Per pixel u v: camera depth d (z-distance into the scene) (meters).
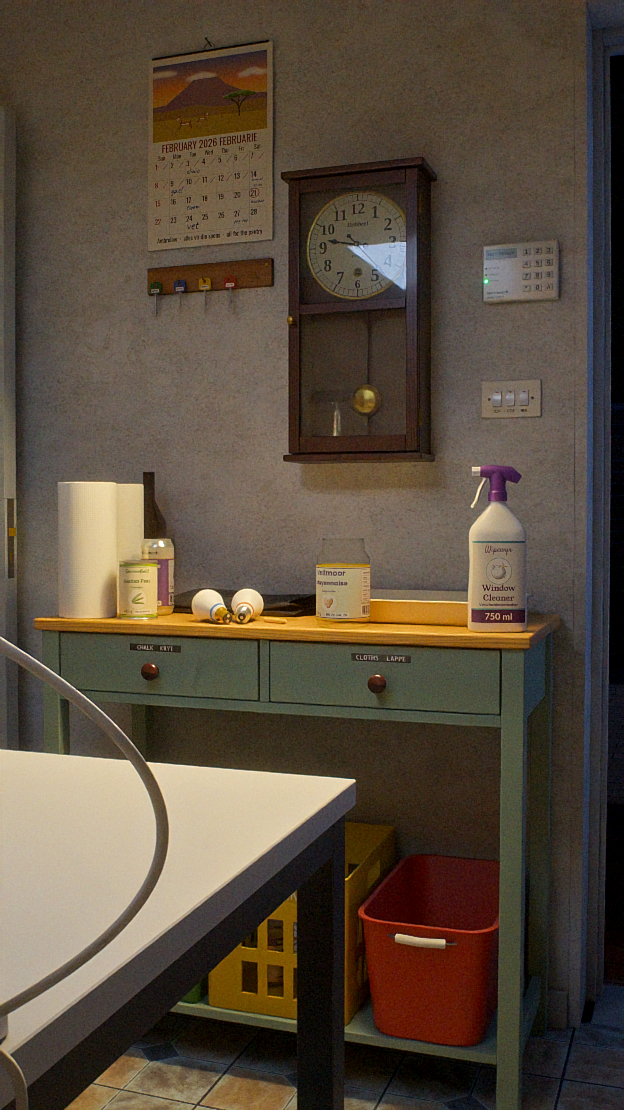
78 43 2.475
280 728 2.358
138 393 2.448
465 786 2.225
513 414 2.163
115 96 2.447
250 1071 1.996
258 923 1.012
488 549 1.804
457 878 2.193
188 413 2.409
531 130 2.141
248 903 0.988
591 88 2.197
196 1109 1.862
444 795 2.241
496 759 2.202
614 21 2.180
